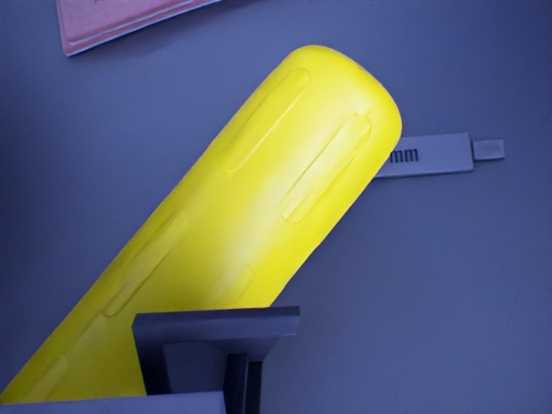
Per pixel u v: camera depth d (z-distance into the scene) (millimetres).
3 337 230
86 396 128
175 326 61
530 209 209
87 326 133
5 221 241
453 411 198
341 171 132
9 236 239
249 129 133
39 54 255
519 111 217
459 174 215
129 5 241
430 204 215
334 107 129
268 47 239
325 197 133
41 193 241
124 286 132
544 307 201
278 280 138
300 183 129
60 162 242
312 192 131
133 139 240
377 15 234
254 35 241
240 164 130
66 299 229
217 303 130
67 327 137
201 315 62
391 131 137
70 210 237
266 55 238
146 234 137
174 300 129
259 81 236
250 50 240
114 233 232
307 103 130
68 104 248
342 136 130
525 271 205
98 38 247
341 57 133
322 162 130
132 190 235
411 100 224
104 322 131
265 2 244
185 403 50
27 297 232
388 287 211
